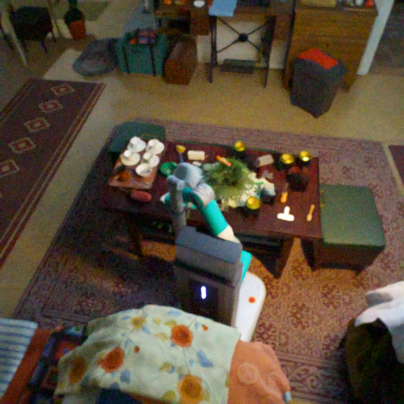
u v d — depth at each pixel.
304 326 2.090
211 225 1.505
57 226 2.608
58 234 2.555
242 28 3.691
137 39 3.601
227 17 3.634
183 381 0.987
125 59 3.761
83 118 3.431
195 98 3.610
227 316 1.493
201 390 0.965
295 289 2.241
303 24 3.134
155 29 3.919
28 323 1.609
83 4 5.188
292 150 3.069
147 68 3.797
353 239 1.984
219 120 3.370
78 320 2.143
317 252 2.131
